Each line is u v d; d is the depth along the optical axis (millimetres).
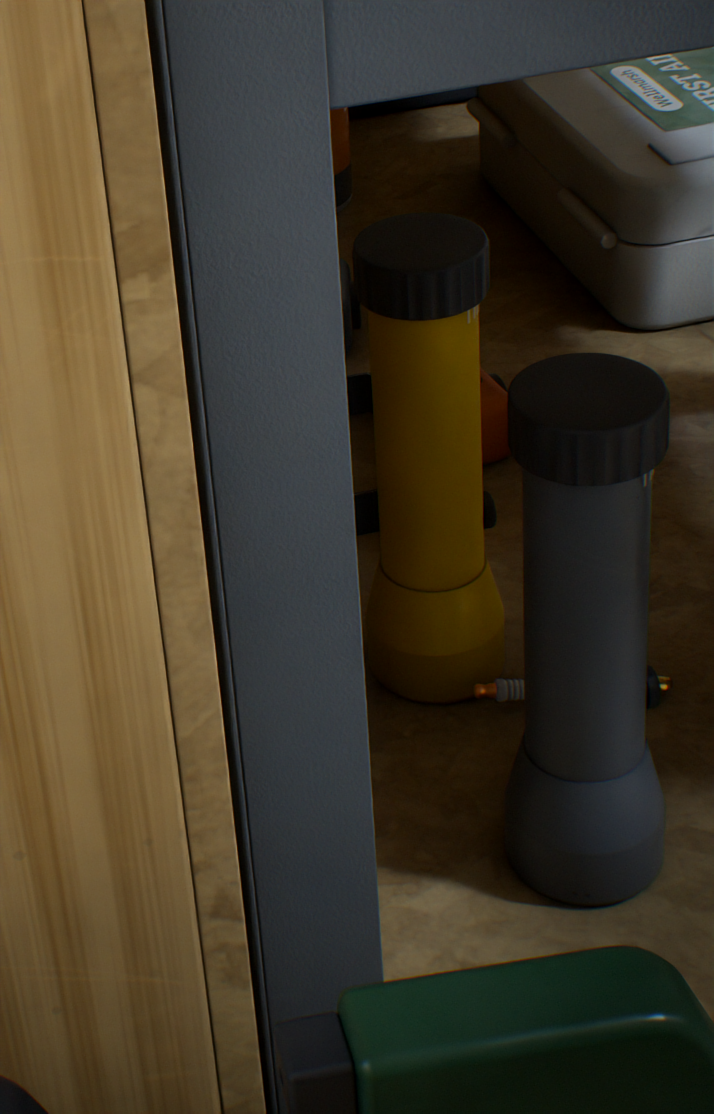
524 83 1113
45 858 518
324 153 453
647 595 642
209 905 536
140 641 488
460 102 1319
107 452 460
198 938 542
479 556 773
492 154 1176
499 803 738
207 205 455
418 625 775
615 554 621
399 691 794
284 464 492
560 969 407
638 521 620
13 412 452
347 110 1177
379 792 751
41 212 428
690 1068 401
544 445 604
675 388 976
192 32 434
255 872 558
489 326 1052
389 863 718
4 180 423
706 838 710
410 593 773
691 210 991
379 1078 390
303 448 491
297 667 524
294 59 441
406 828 733
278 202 457
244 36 436
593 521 614
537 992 402
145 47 415
